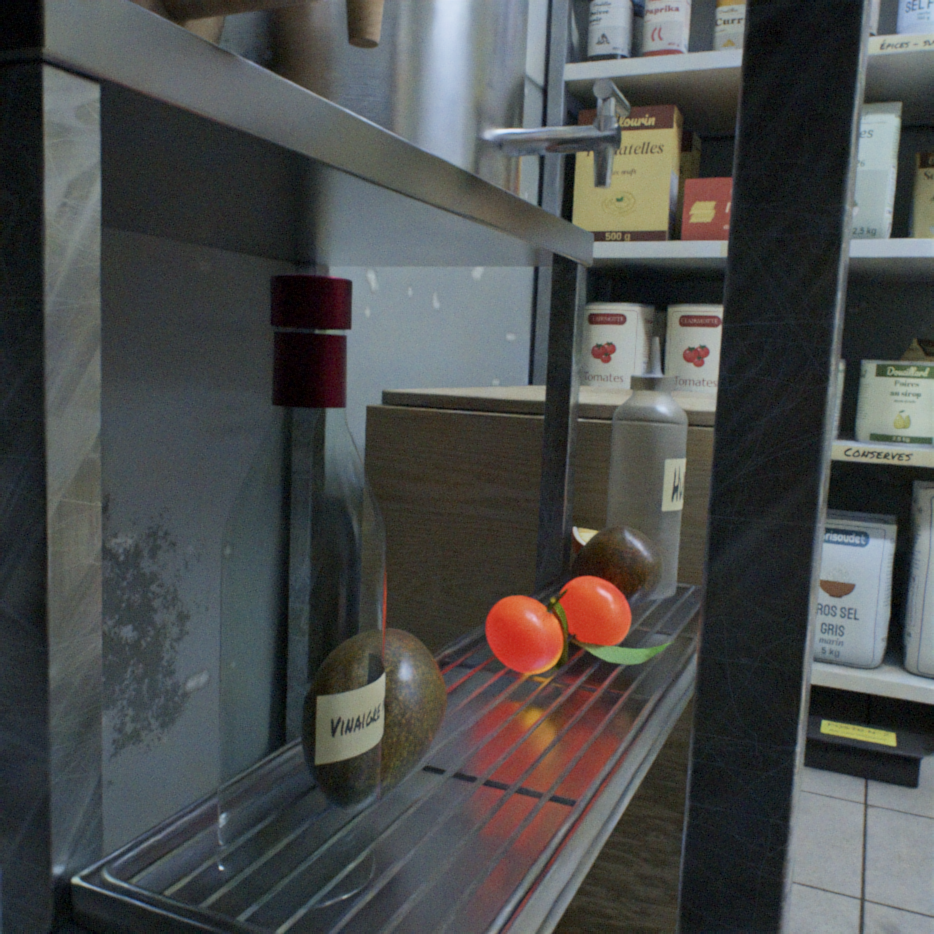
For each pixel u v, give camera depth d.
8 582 0.380
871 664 1.731
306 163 0.517
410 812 0.460
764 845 0.313
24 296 0.362
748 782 0.313
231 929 0.362
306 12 0.712
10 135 0.357
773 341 0.297
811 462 0.296
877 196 1.649
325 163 0.518
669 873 1.054
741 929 0.319
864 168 1.651
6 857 0.395
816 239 0.289
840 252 0.287
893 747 1.577
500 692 0.680
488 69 0.772
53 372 0.365
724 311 0.303
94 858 0.408
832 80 0.283
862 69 0.285
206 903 0.377
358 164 0.547
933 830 1.420
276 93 0.470
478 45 0.759
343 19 0.712
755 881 0.315
